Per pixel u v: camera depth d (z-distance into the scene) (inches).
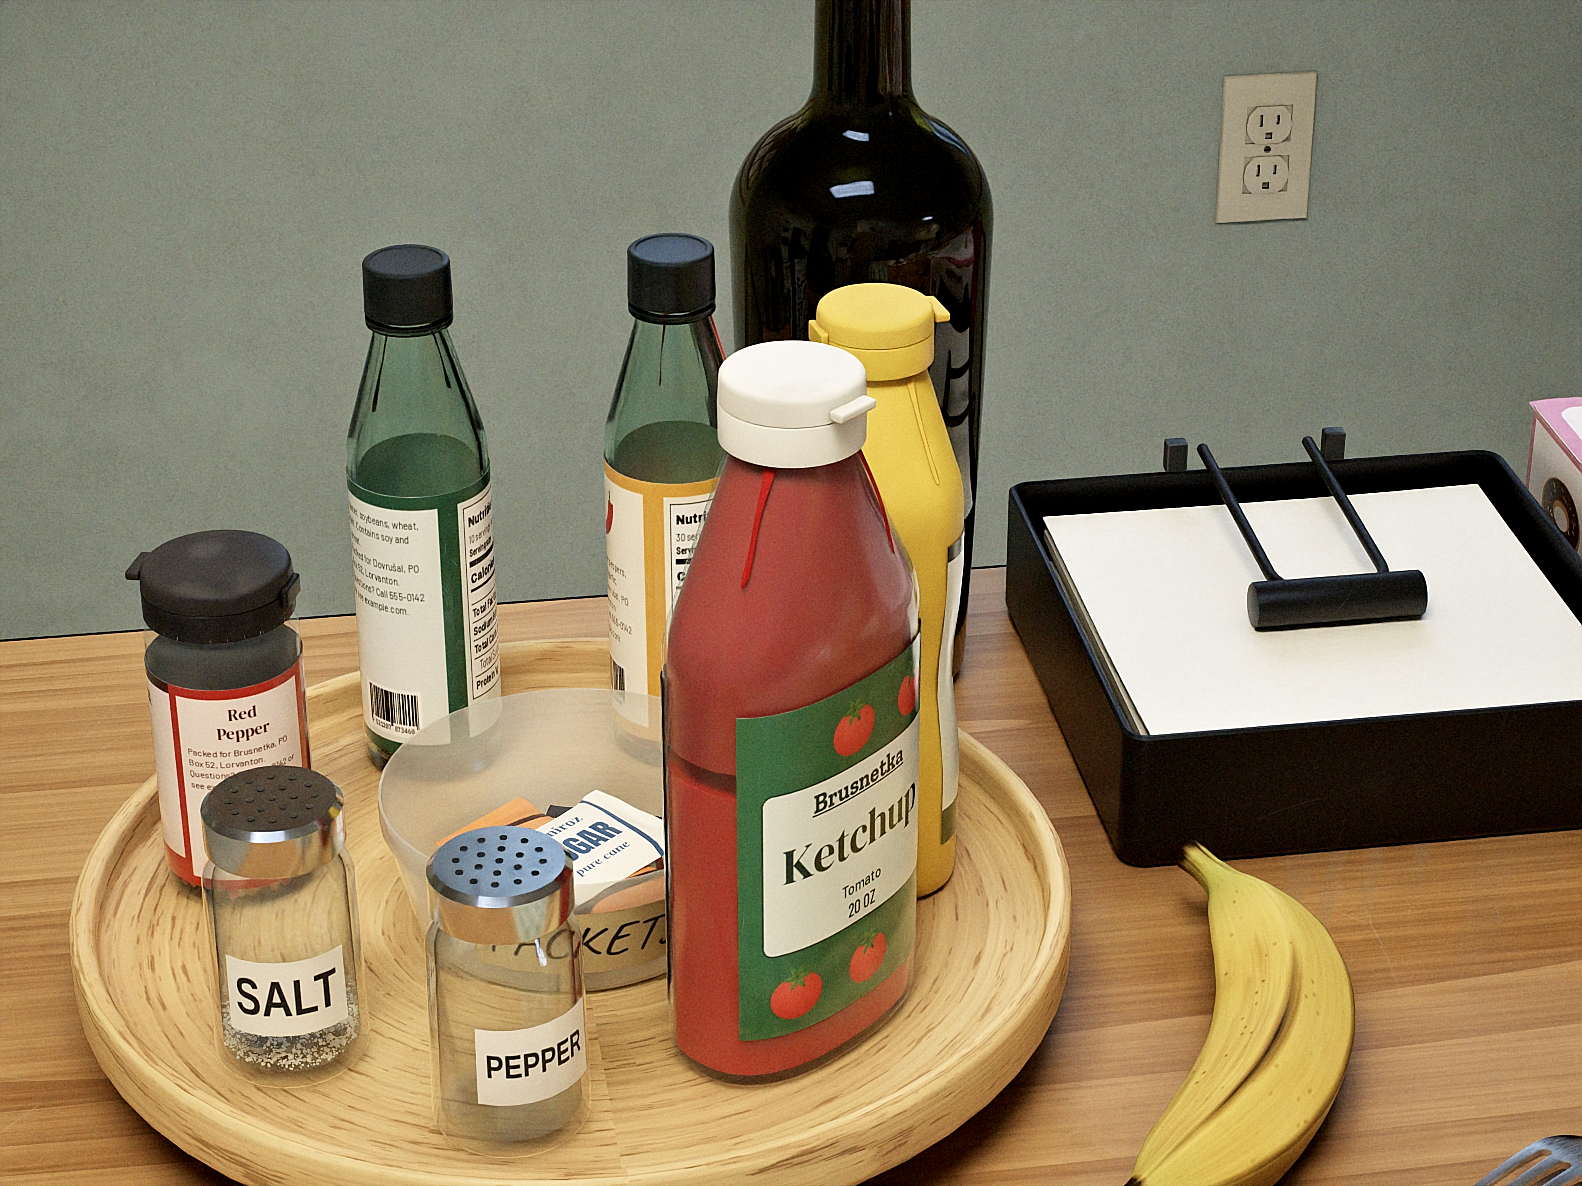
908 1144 36.64
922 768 39.69
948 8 95.13
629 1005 38.75
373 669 42.46
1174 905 42.83
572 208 96.21
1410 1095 39.30
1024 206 98.32
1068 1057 39.98
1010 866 41.28
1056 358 100.78
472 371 98.08
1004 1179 37.95
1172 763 42.83
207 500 98.70
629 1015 38.57
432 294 40.29
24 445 97.02
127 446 97.52
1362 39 97.49
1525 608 46.32
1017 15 95.54
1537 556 48.33
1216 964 39.80
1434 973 41.48
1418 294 101.63
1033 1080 39.58
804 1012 36.98
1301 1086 37.59
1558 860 43.72
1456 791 43.71
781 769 35.37
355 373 97.55
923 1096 36.55
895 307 38.05
